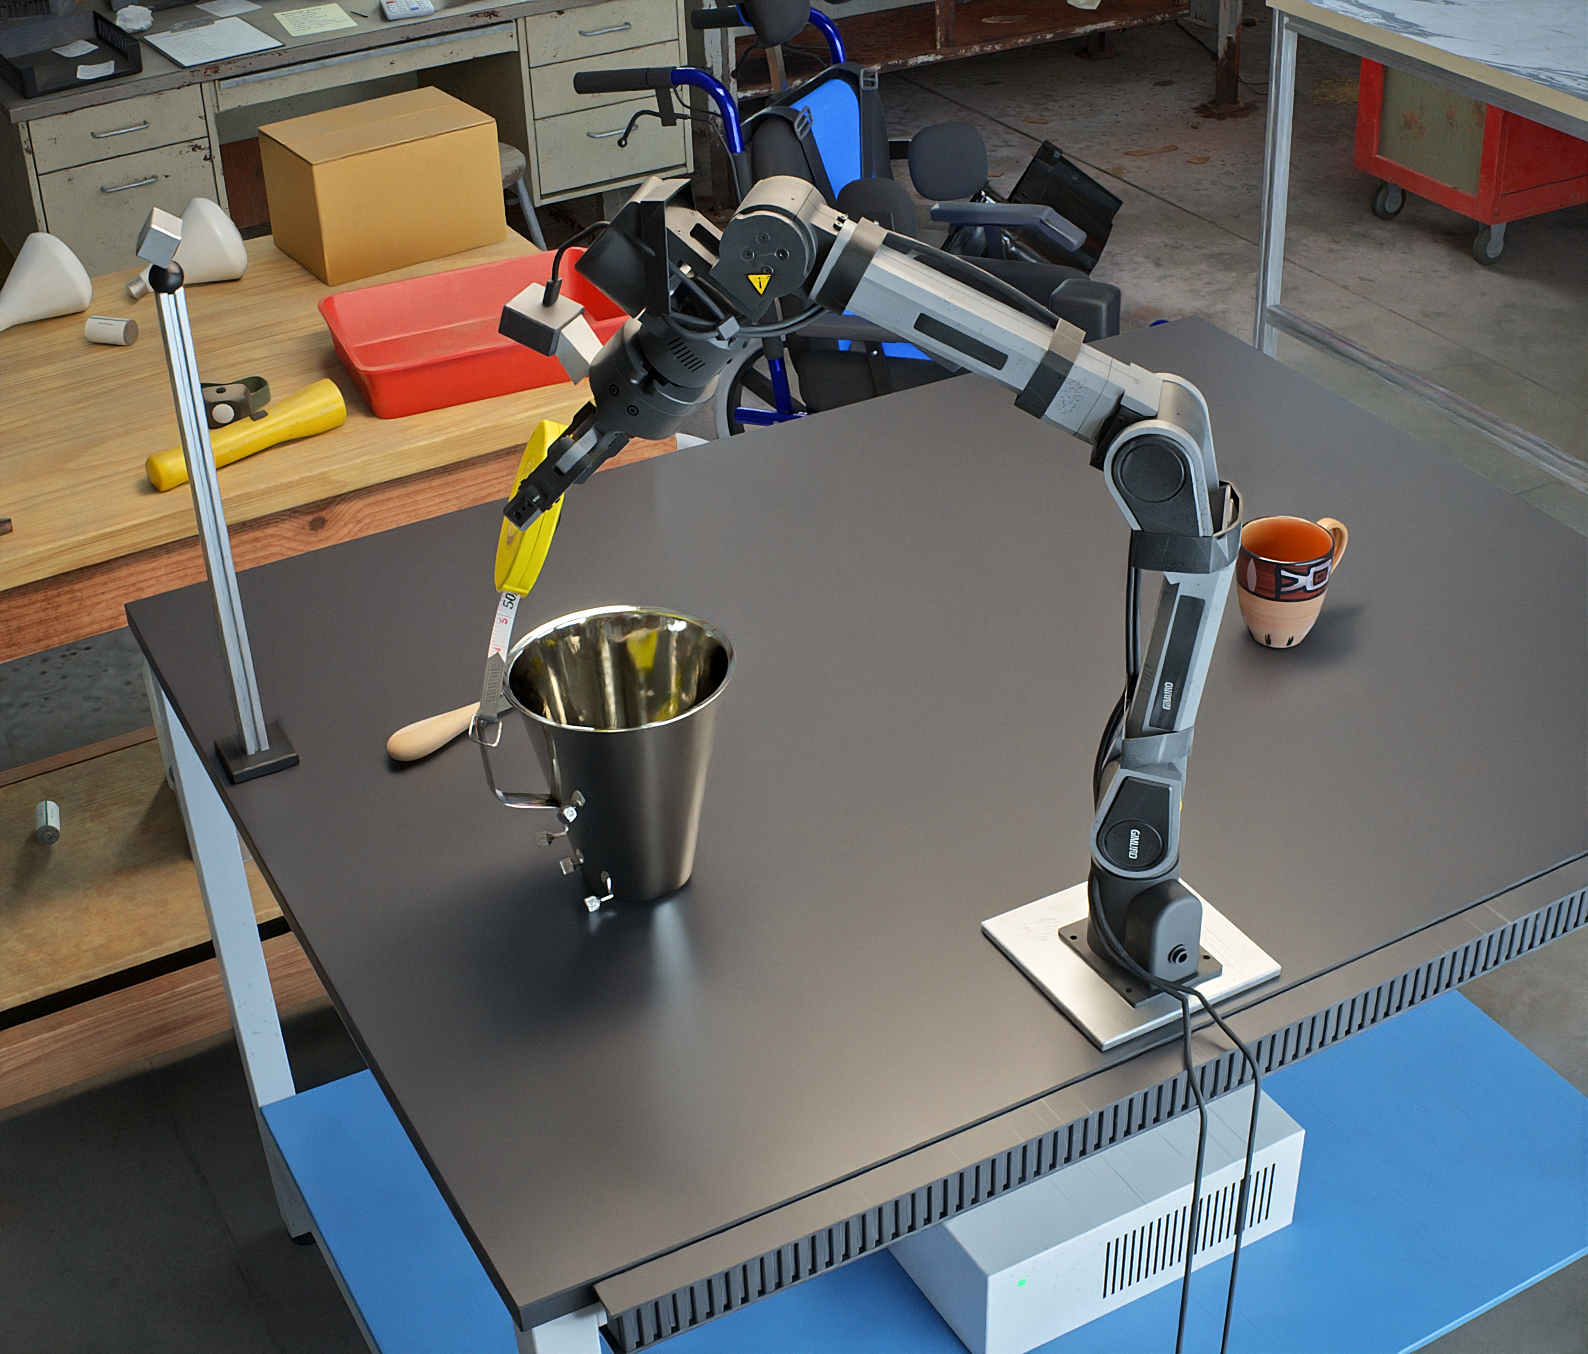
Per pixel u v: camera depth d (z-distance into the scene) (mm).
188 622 2066
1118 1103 1486
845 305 1352
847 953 1623
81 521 2257
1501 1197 2221
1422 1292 2118
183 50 4360
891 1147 1450
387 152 2736
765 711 1902
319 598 2095
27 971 2638
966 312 1347
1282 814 1750
